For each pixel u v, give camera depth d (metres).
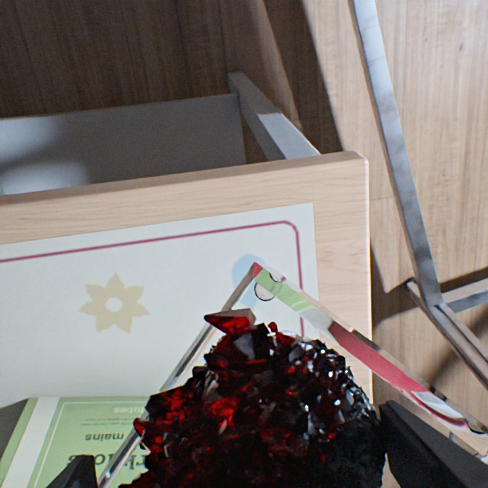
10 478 0.321
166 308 0.367
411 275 1.293
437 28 1.071
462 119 1.150
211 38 1.030
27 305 0.355
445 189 1.211
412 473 0.104
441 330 1.127
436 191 1.211
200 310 0.371
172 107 0.802
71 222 0.336
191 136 0.823
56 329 0.364
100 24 1.002
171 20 1.011
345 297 0.380
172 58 1.037
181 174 0.354
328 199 0.348
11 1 0.974
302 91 1.088
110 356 0.378
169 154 0.830
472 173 1.203
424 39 1.076
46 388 0.382
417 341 1.374
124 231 0.342
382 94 0.969
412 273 1.291
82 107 1.055
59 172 0.824
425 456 0.096
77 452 0.342
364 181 0.346
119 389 0.390
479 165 1.197
